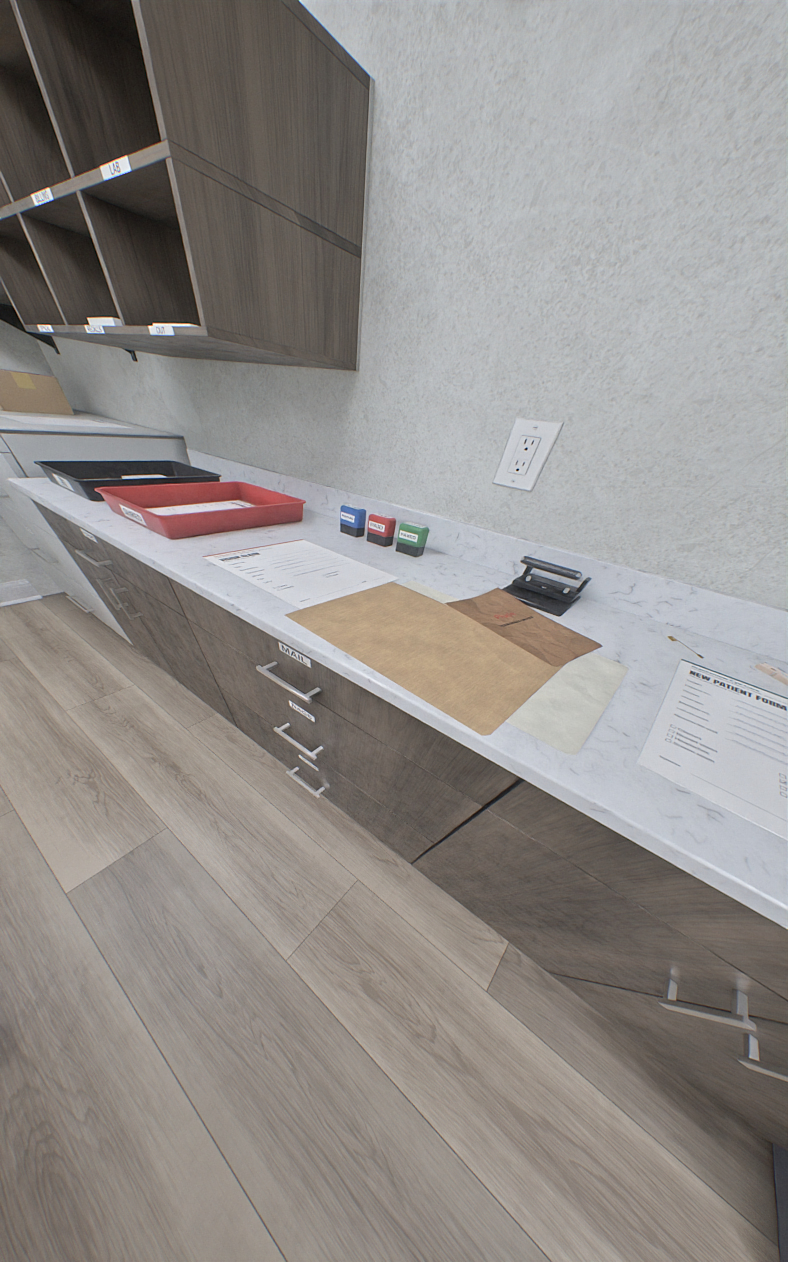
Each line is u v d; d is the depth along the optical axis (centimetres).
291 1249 49.0
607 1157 58.3
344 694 48.7
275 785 107.3
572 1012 72.5
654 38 31.6
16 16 36.3
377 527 72.6
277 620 45.7
